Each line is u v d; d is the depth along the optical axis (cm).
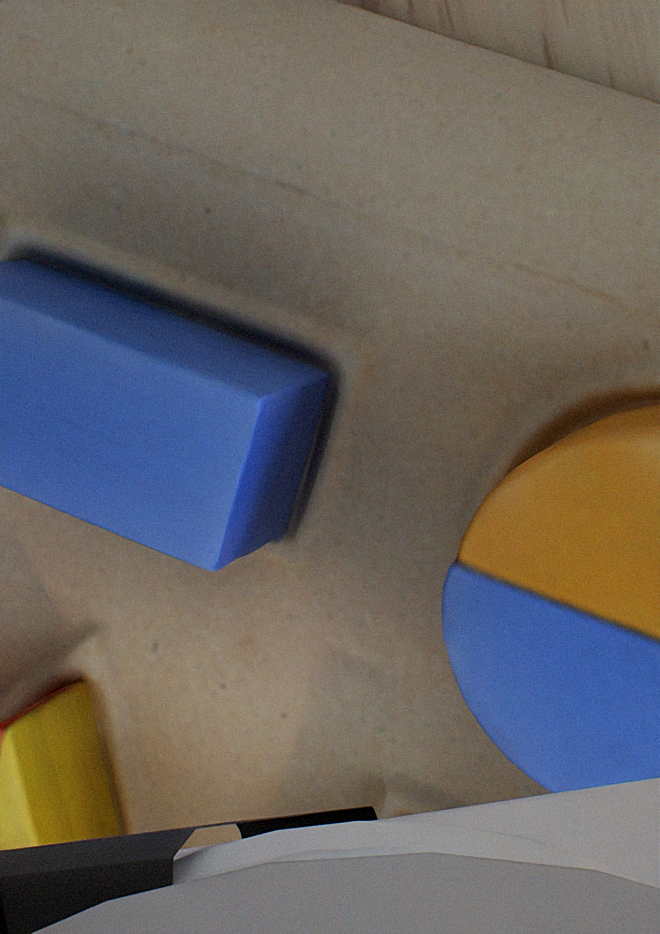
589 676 25.5
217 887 8.1
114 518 27.5
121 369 27.1
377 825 11.2
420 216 27.9
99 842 11.3
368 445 28.8
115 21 29.2
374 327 28.4
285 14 29.0
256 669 30.0
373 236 28.2
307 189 28.4
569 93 28.0
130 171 29.3
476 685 26.1
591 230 27.1
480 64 28.4
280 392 27.0
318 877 8.0
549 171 27.4
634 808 15.8
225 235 29.0
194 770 30.6
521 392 27.8
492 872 8.1
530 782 28.8
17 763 28.9
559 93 28.0
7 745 28.8
